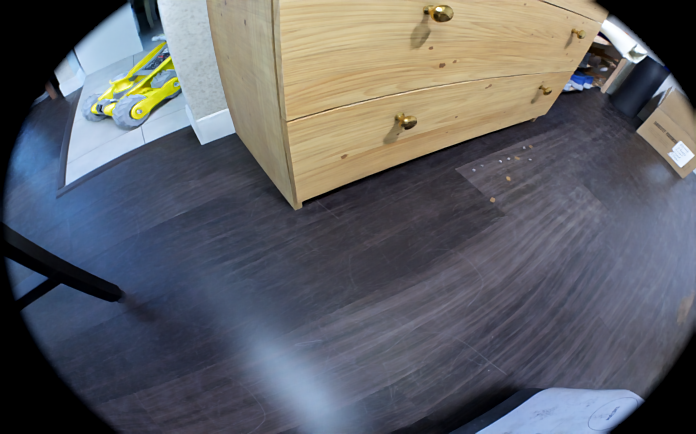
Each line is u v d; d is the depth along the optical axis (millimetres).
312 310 537
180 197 642
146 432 335
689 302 581
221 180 677
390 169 735
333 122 430
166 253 564
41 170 651
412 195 697
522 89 627
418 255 616
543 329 540
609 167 869
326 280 571
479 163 780
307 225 632
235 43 365
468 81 497
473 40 384
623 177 853
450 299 569
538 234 671
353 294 561
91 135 749
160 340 462
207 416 391
